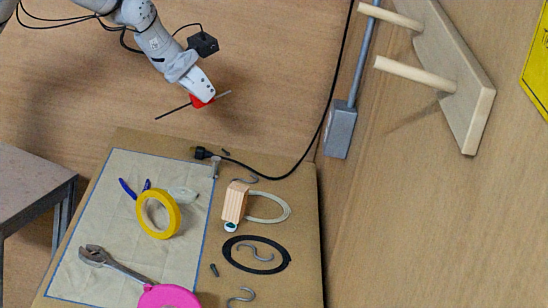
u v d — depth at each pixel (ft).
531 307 2.072
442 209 3.113
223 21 7.152
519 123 2.437
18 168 6.253
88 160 7.776
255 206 6.214
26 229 8.138
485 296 2.441
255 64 7.327
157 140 6.898
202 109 7.528
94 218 5.566
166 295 4.260
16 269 8.363
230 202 5.675
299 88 7.424
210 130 7.621
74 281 4.865
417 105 3.873
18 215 5.701
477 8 3.121
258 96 7.464
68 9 7.110
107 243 5.323
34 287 8.461
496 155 2.599
